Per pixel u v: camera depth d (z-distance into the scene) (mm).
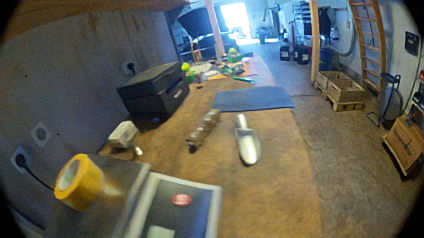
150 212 142
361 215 348
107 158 220
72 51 293
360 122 1028
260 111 387
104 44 446
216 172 258
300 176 195
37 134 160
